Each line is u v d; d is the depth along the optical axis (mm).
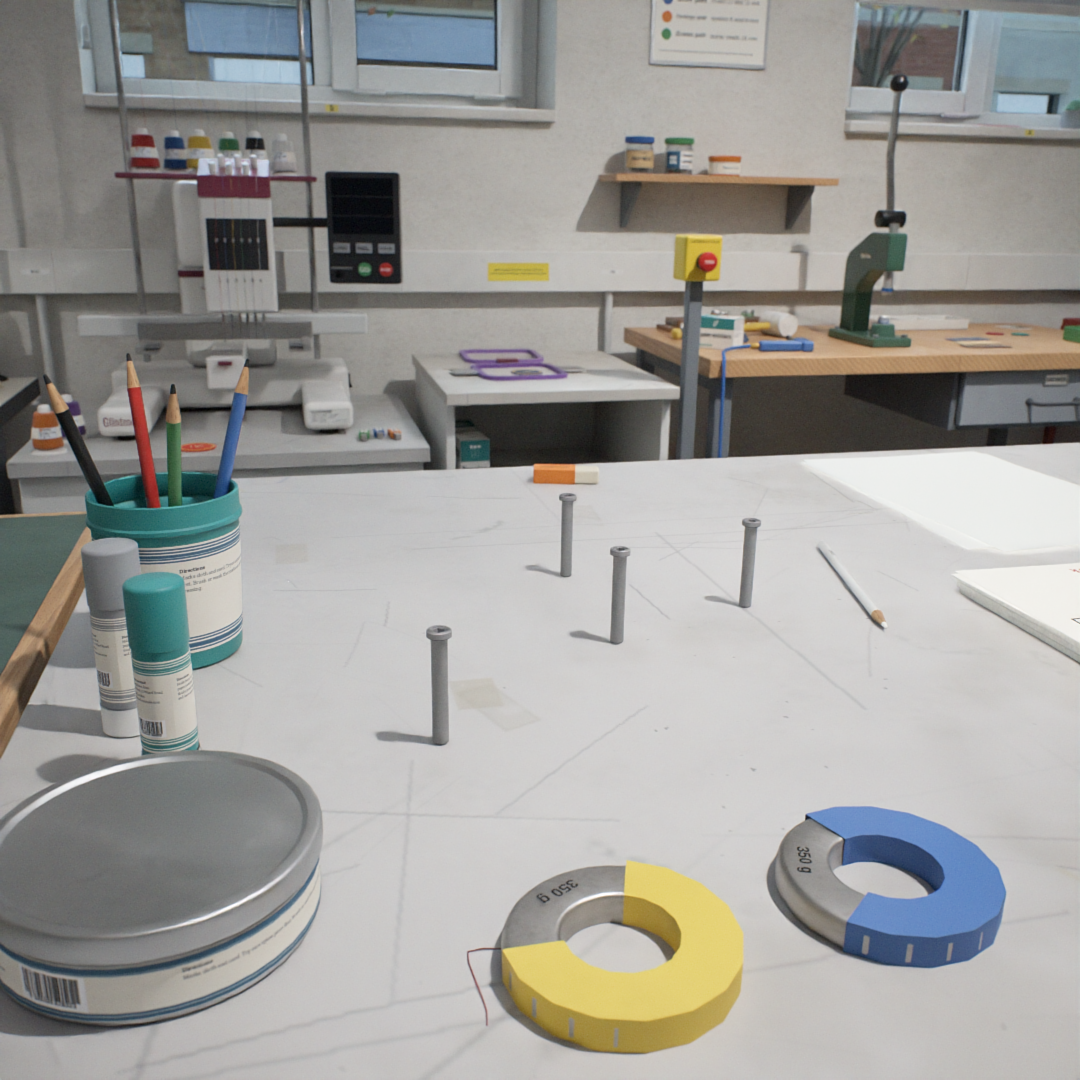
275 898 348
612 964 364
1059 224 3072
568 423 2799
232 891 344
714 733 524
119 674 500
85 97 2373
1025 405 2471
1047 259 3043
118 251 2467
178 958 330
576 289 2748
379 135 2569
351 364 2718
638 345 2679
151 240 2521
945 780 484
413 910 390
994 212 3012
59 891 342
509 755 500
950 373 2443
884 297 3011
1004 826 449
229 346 2293
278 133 2515
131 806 391
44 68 2364
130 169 2343
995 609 686
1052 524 872
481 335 2774
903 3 2820
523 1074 317
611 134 2697
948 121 3107
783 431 3064
